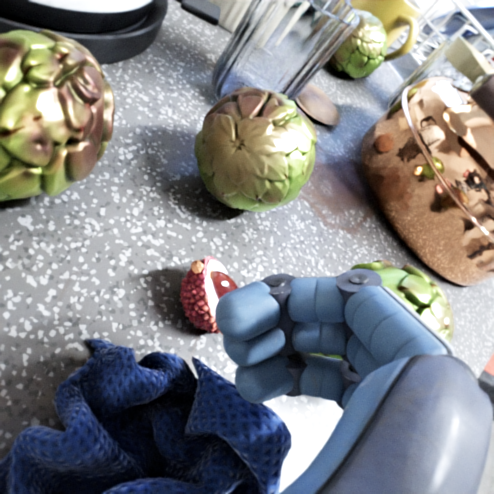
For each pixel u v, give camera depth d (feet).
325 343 0.387
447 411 0.188
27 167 0.462
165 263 0.656
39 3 0.645
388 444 0.175
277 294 0.360
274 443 0.441
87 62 0.487
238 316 0.349
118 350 0.478
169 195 0.730
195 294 0.564
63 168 0.488
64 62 0.443
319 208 0.949
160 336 0.590
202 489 0.416
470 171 0.878
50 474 0.401
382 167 1.052
